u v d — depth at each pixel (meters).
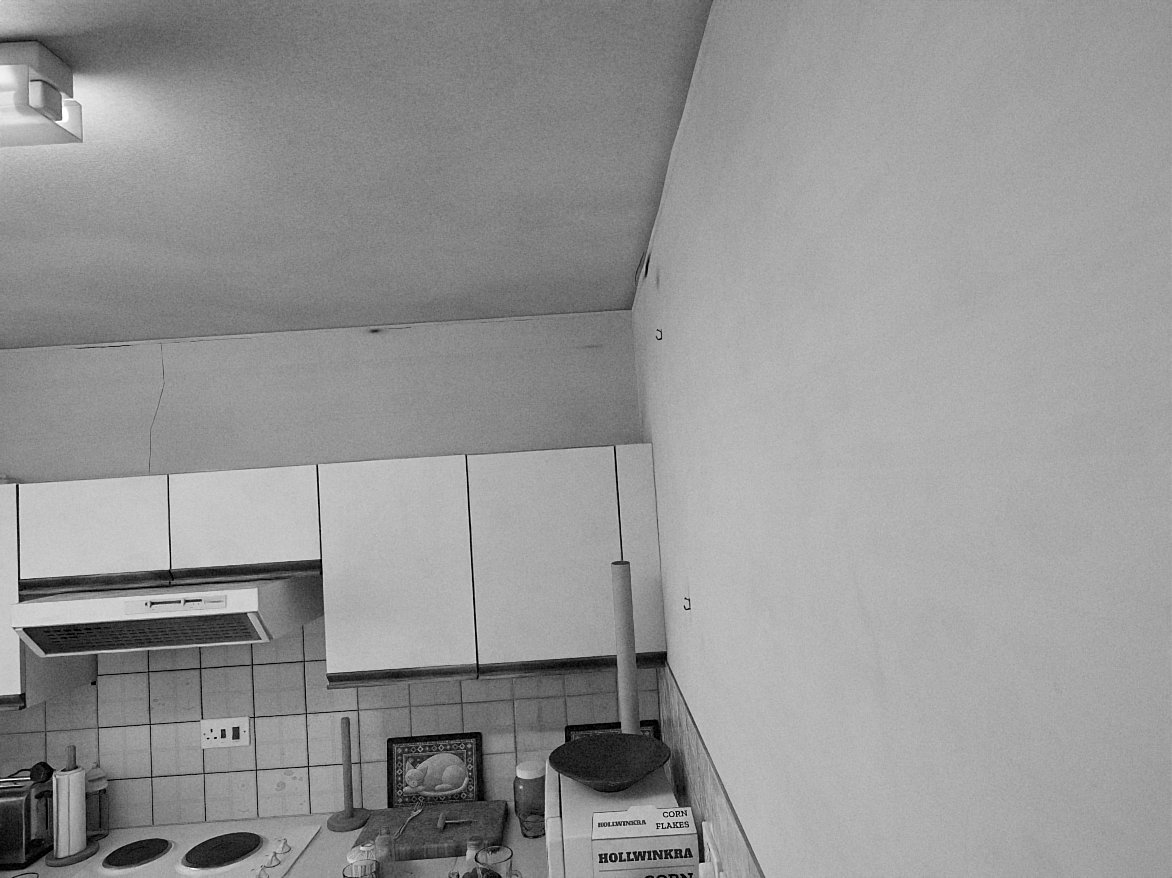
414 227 1.507
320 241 1.552
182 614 1.825
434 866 1.902
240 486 2.018
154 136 1.071
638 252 1.771
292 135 1.095
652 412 1.966
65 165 1.142
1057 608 0.299
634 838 1.350
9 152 1.090
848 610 0.546
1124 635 0.262
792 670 0.715
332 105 1.019
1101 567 0.272
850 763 0.564
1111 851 0.277
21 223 1.355
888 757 0.488
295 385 2.350
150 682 2.284
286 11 0.817
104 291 1.802
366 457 2.337
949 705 0.398
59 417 2.340
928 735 0.426
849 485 0.527
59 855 2.047
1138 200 0.243
